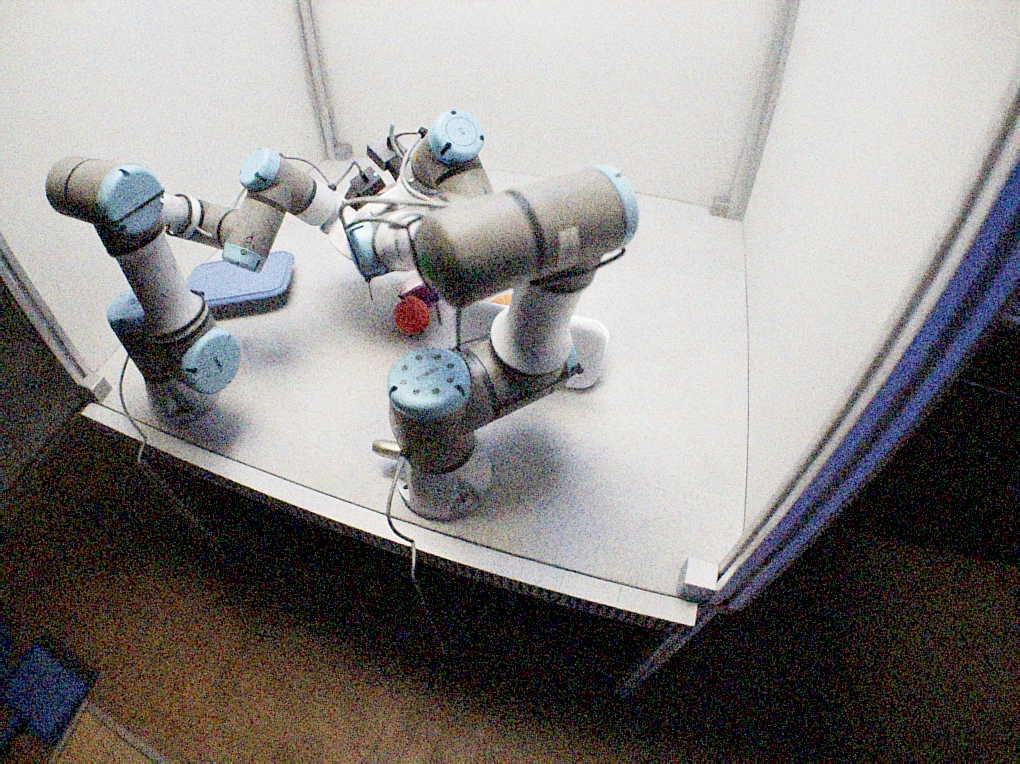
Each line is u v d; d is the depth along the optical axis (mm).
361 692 1129
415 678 1155
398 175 706
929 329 255
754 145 1025
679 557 630
